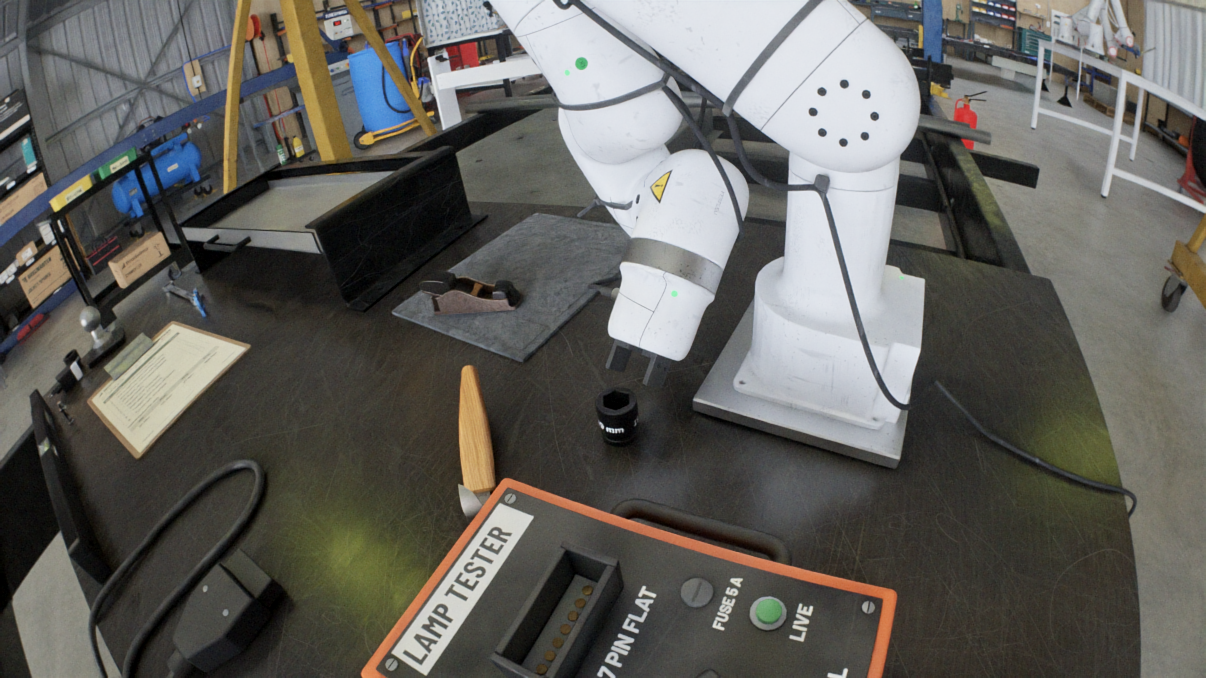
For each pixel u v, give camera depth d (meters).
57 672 0.613
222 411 0.506
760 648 0.192
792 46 0.185
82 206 3.583
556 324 0.546
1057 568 0.247
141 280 2.080
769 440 0.393
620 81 0.328
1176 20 1.421
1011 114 3.702
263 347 0.604
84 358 0.698
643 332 0.380
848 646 0.184
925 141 1.336
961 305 0.493
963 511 0.307
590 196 0.989
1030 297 0.488
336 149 1.872
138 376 0.594
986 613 0.243
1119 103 1.689
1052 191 2.145
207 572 0.334
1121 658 0.172
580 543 0.248
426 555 0.346
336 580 0.331
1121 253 1.575
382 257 0.682
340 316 0.634
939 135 1.134
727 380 0.431
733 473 0.374
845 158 0.214
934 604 0.260
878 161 0.211
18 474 0.518
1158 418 0.879
